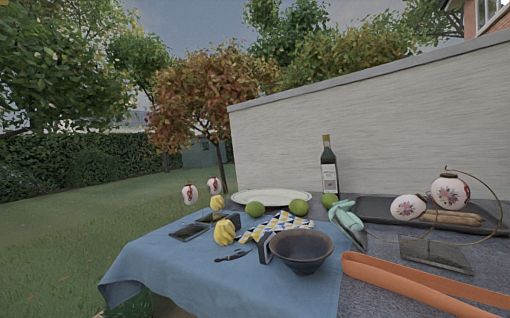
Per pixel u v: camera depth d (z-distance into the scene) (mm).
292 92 925
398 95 719
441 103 661
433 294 273
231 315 352
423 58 666
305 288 333
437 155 678
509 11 4440
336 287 328
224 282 370
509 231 417
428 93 676
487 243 412
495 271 338
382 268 342
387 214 579
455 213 491
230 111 1141
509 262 356
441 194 355
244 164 1137
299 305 298
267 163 1052
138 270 544
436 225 466
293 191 878
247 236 543
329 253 334
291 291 329
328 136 776
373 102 762
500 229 451
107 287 576
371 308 286
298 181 965
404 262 373
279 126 992
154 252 513
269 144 1034
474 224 450
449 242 423
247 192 963
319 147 893
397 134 731
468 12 6254
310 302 303
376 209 623
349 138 821
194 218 741
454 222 463
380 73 732
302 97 913
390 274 308
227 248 493
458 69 635
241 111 1112
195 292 407
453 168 662
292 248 416
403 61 693
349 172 834
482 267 349
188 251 500
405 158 725
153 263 493
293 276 365
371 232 491
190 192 566
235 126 1146
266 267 400
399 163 736
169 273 456
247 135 1105
